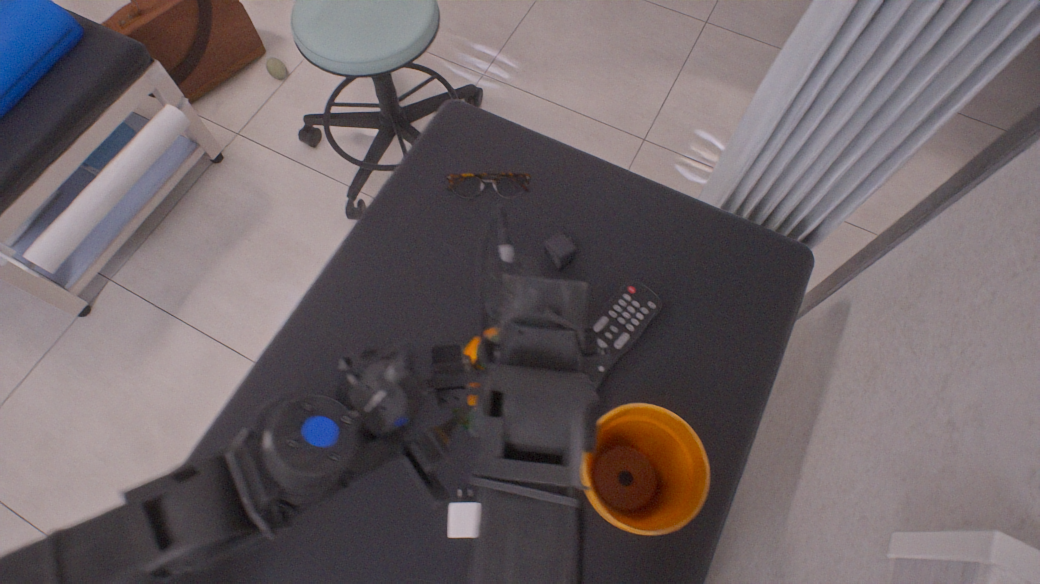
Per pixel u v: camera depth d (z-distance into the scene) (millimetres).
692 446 651
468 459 758
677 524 603
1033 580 371
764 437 1051
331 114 1751
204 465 411
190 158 1694
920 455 586
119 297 1628
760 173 979
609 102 1901
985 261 634
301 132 1788
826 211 980
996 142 722
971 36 643
